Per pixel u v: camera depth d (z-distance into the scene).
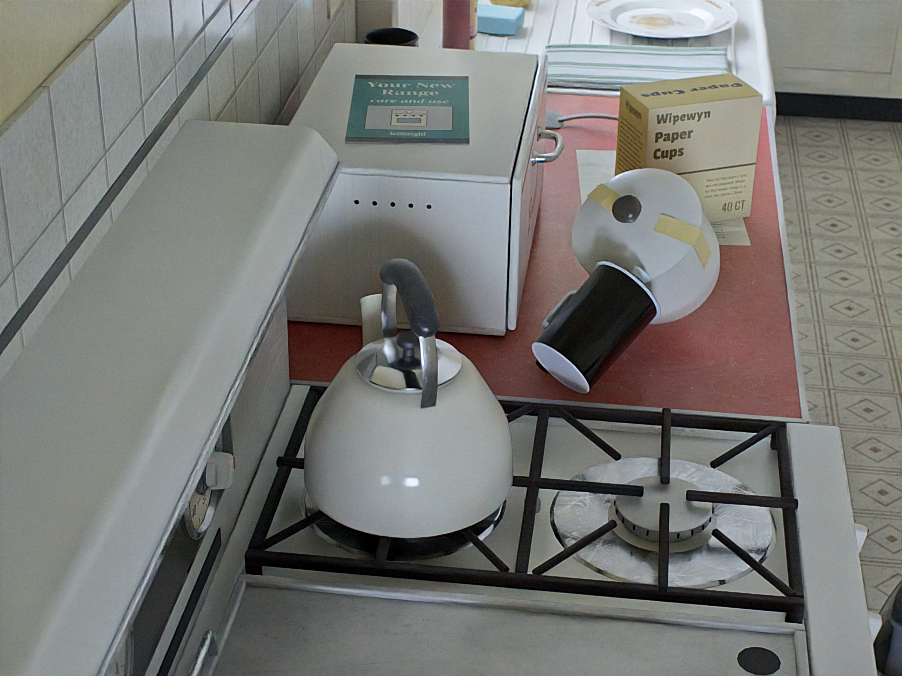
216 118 1.718
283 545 1.514
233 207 1.428
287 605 1.397
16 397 1.149
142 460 1.087
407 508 1.449
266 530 1.489
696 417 1.661
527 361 1.805
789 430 1.682
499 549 1.513
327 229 1.807
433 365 1.418
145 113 1.468
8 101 1.166
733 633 1.372
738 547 1.463
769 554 1.511
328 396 1.495
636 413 1.667
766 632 1.374
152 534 1.053
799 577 1.434
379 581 1.469
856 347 3.679
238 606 1.392
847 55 4.706
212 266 1.329
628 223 1.796
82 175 1.311
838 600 1.440
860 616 1.421
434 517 1.457
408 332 1.479
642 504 1.538
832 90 4.775
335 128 1.864
